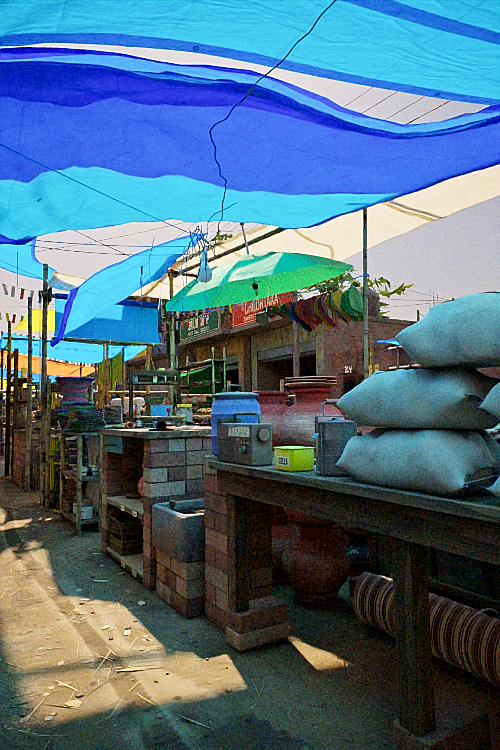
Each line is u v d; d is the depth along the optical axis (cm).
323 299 431.9
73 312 473.2
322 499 147.6
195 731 147.3
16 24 129.0
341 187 316.9
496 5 163.8
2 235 292.9
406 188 353.2
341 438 149.6
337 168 273.7
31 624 225.0
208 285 387.9
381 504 128.0
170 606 241.2
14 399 727.7
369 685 170.6
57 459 480.5
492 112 228.5
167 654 193.9
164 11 142.0
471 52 191.2
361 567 279.2
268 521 222.9
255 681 173.7
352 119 204.8
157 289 686.8
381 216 438.6
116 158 211.5
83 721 154.0
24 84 139.5
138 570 280.6
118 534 317.3
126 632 213.4
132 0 134.6
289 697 164.0
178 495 273.9
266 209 350.3
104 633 213.7
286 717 153.6
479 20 170.6
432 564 234.8
